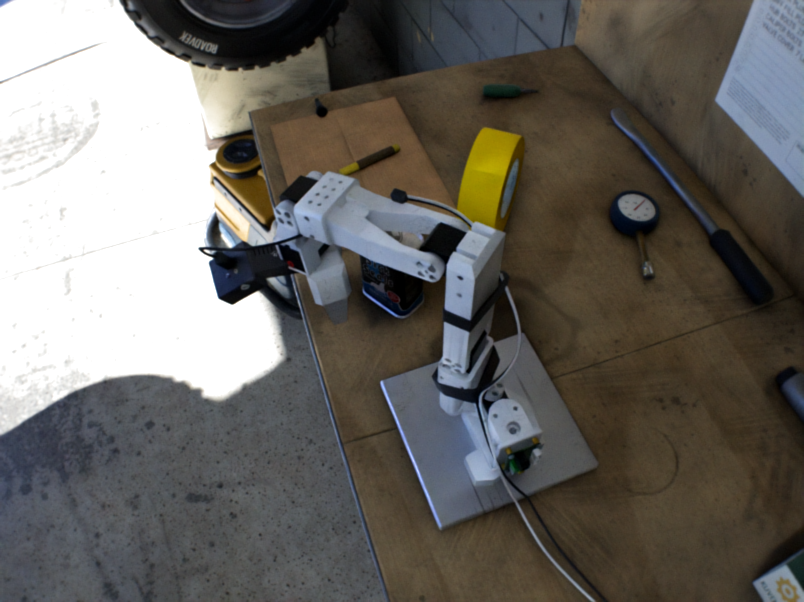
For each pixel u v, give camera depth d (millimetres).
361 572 1418
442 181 882
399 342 724
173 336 1839
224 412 1682
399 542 587
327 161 912
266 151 939
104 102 2607
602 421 653
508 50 1465
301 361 1771
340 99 1011
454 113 976
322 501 1525
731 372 680
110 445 1631
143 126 2476
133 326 1867
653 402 663
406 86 1025
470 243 449
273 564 1434
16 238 2126
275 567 1430
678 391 669
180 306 1905
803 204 686
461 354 521
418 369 688
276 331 1836
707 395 664
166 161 2329
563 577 559
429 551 581
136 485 1561
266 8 1779
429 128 955
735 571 549
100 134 2465
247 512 1513
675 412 654
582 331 722
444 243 461
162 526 1494
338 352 719
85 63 2831
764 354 691
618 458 627
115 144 2416
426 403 663
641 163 893
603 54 1014
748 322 719
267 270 546
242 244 549
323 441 1622
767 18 648
